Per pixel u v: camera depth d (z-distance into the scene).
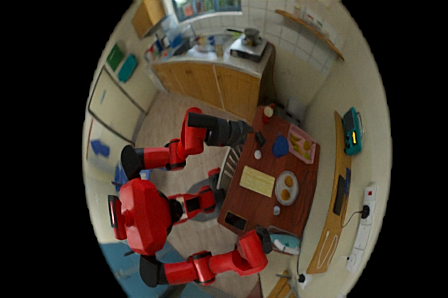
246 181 0.678
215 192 1.219
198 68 0.988
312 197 0.615
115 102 0.774
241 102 1.195
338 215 0.246
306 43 0.591
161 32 0.936
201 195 0.754
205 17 0.765
